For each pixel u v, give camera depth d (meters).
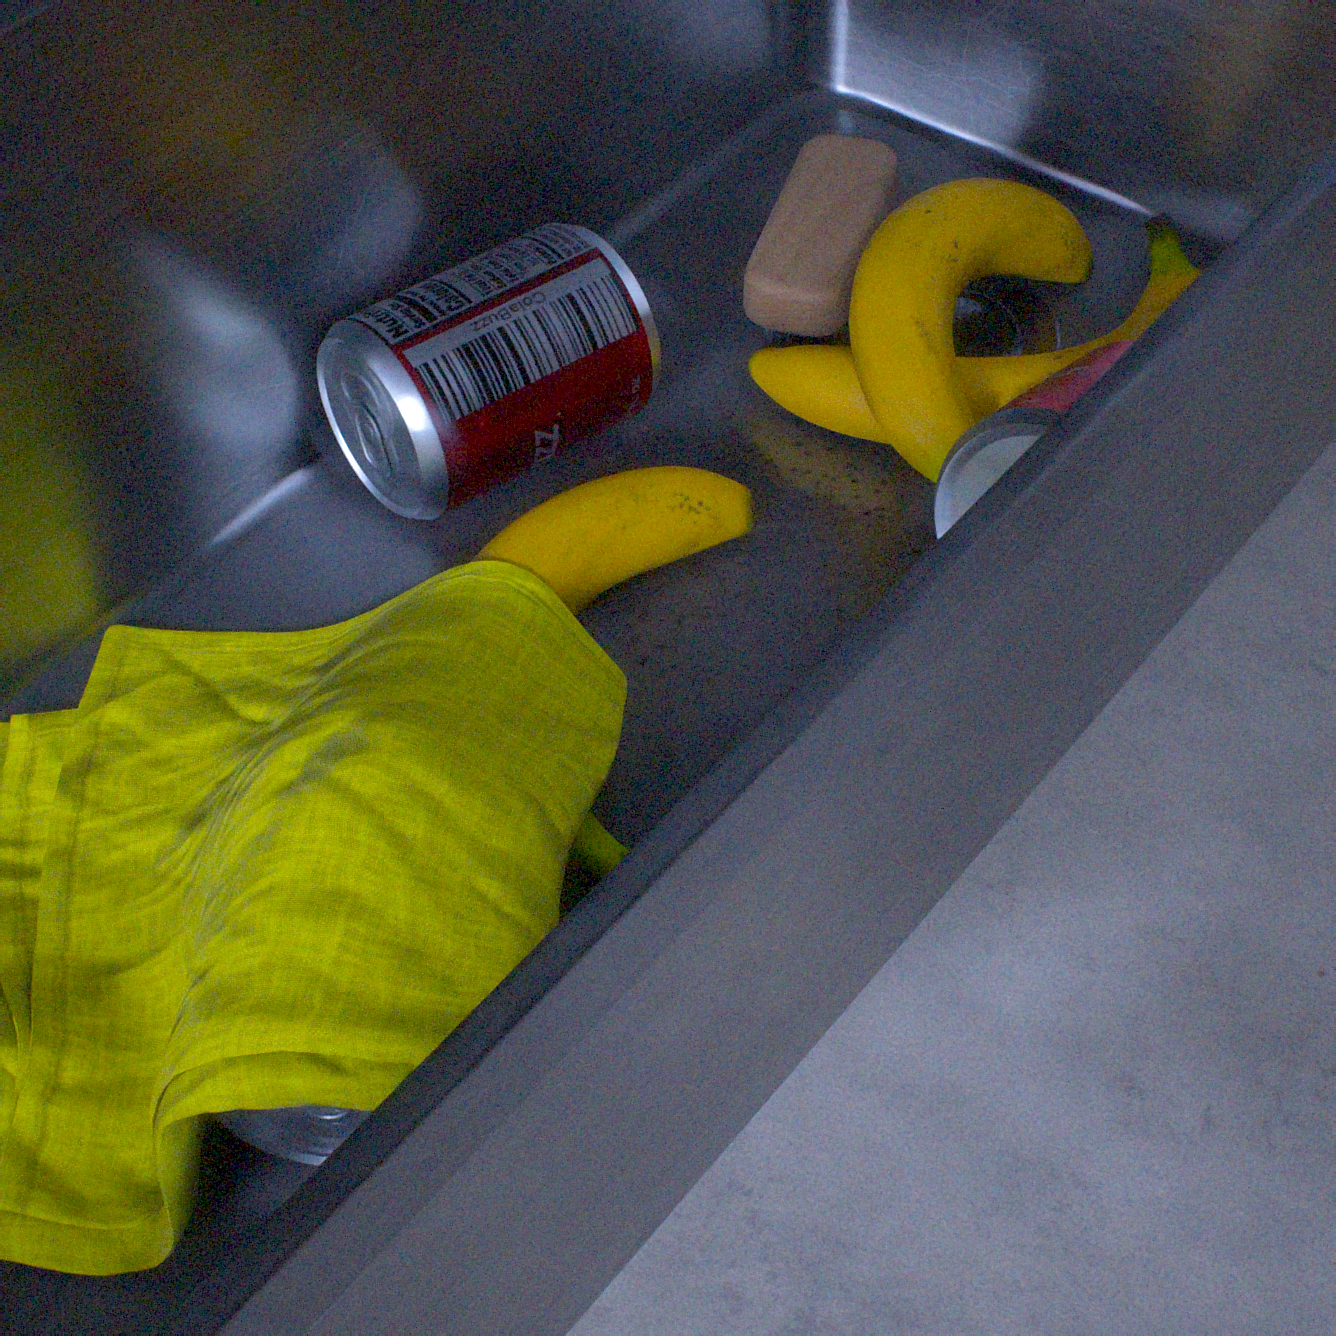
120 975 0.627
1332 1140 1.375
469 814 0.591
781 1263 1.318
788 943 0.538
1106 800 1.550
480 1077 0.396
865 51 0.907
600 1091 0.475
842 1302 1.302
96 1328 0.564
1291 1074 1.405
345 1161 0.378
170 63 0.659
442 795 0.591
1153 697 1.613
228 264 0.707
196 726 0.689
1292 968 1.458
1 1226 0.571
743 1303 1.301
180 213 0.683
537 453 0.742
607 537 0.712
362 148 0.735
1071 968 1.457
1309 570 1.699
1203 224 0.856
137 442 0.704
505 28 0.769
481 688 0.646
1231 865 1.514
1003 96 0.880
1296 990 1.447
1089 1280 1.312
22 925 0.640
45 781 0.676
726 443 0.781
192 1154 0.551
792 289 0.785
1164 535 0.640
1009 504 0.485
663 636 0.722
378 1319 0.435
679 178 0.878
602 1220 0.532
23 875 0.653
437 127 0.760
